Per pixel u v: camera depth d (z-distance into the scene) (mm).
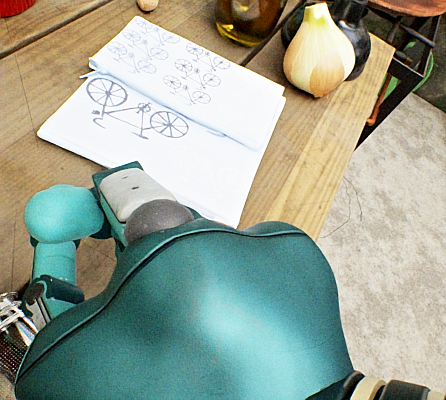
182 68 384
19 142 296
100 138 309
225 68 401
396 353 1199
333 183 385
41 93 328
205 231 89
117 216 104
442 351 1259
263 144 368
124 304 83
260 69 450
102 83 345
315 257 105
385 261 1391
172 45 396
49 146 302
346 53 398
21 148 293
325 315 90
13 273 244
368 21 1993
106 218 154
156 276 81
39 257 169
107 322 84
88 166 304
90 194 151
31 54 348
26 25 366
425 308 1333
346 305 1235
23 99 319
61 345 85
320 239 1349
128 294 83
